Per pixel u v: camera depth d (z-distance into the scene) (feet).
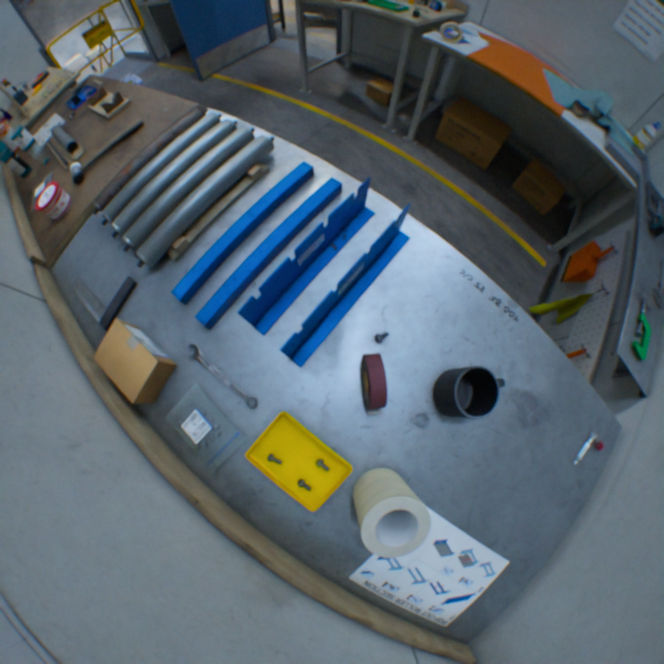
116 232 1.711
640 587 0.549
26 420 0.777
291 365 1.655
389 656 0.960
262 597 1.019
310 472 1.533
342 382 1.635
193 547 1.050
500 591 1.326
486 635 1.222
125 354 1.444
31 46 2.331
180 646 0.509
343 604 1.214
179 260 1.791
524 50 2.867
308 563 1.429
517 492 1.479
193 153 1.770
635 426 1.412
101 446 1.130
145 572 0.718
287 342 1.363
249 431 1.588
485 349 1.658
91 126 2.214
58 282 1.798
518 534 1.416
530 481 1.488
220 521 1.305
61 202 1.814
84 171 2.040
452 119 4.594
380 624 1.165
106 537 0.718
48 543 0.481
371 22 4.310
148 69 6.550
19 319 1.141
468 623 1.279
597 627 0.593
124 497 0.987
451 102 5.332
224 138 1.870
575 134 2.601
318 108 5.569
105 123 2.196
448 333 1.679
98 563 0.589
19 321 1.131
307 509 1.500
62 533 0.563
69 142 1.938
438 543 1.435
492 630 1.226
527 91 2.525
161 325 1.709
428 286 1.734
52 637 0.229
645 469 1.094
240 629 0.746
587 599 0.824
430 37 2.747
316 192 1.759
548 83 2.602
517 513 1.449
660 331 1.525
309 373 1.646
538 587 1.252
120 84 2.395
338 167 5.174
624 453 1.383
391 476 1.372
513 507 1.460
